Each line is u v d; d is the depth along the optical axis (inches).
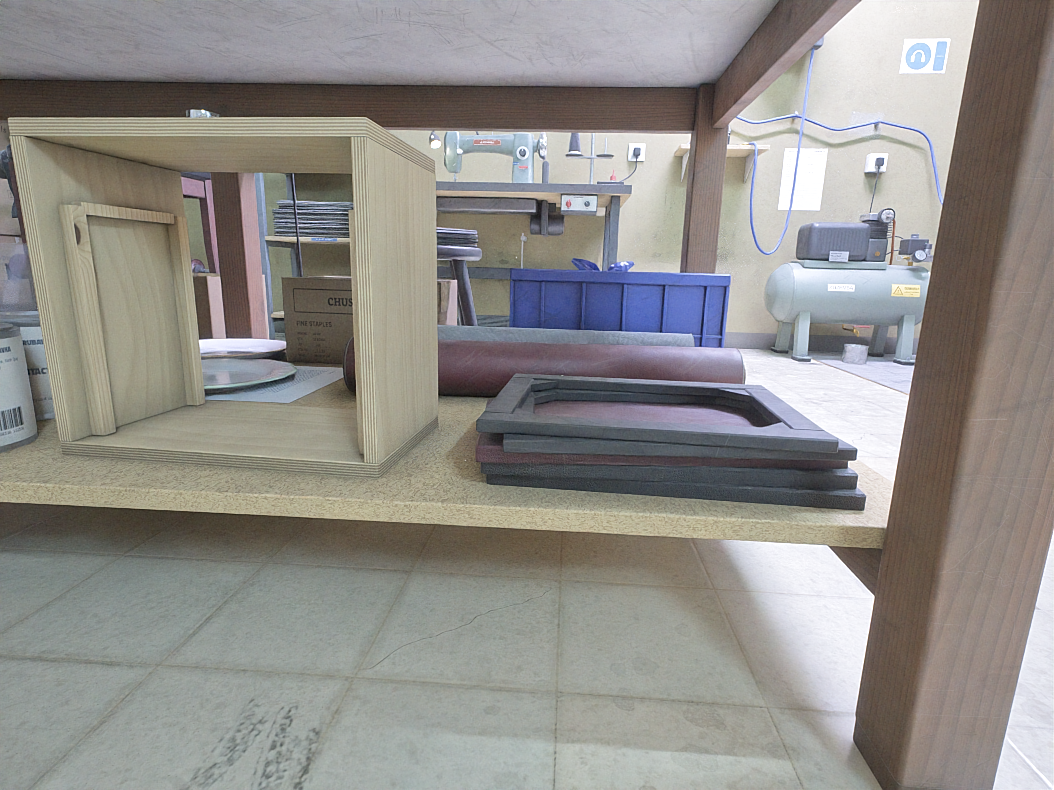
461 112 50.41
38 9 37.33
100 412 23.10
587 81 48.02
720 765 18.46
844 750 19.19
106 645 23.38
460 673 22.26
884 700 17.64
